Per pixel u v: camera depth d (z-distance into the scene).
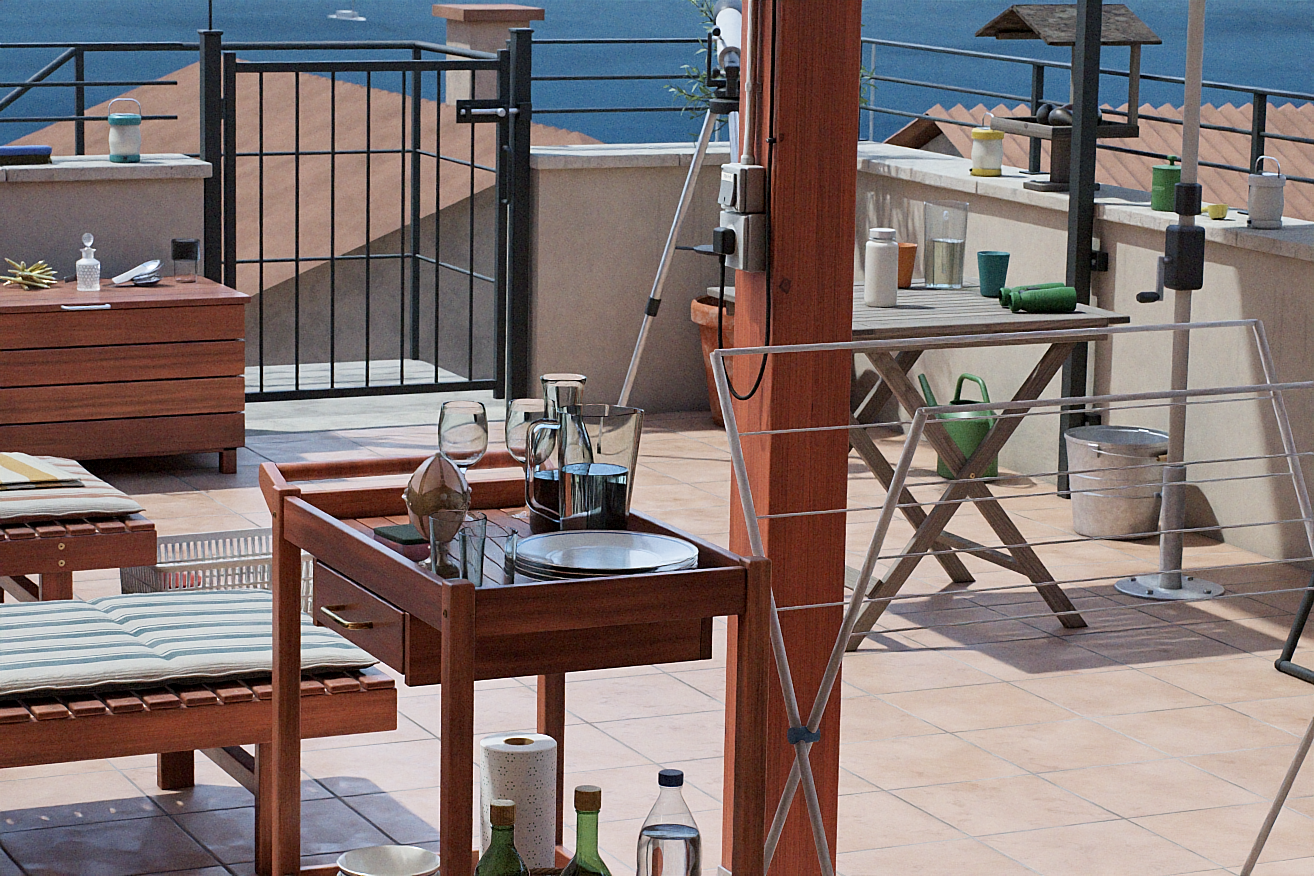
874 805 6.190
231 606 6.008
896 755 6.533
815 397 5.276
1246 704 6.978
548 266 10.158
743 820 4.457
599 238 10.213
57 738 5.466
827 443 5.298
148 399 9.114
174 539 7.465
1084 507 8.627
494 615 4.259
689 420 10.267
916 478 9.399
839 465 5.314
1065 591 8.006
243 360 9.209
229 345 9.185
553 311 10.189
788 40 5.152
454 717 4.253
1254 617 7.773
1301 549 8.316
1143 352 8.907
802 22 5.157
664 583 4.353
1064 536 8.646
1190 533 8.716
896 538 8.579
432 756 6.460
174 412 9.151
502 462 5.049
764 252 5.228
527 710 6.815
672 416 10.332
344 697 5.666
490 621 4.258
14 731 5.433
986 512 7.483
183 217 9.653
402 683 7.012
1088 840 5.998
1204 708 6.938
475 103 10.013
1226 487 8.595
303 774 6.319
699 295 10.387
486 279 10.721
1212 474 8.648
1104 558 8.388
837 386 5.289
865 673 7.175
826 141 5.209
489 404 10.497
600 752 6.512
